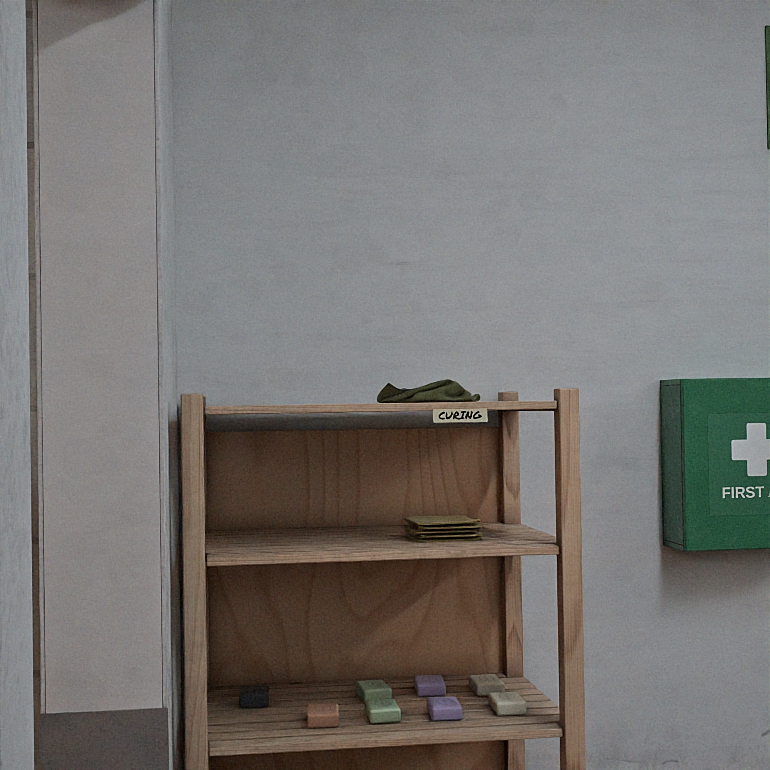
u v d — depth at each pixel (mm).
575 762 1979
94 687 1587
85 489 1590
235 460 2341
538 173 2456
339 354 2393
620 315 2475
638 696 2467
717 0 2516
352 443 2373
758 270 2518
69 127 1595
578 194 2467
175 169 2355
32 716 461
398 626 2380
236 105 2373
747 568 2504
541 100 2460
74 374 1591
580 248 2466
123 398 1599
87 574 1589
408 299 2415
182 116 2358
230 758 2330
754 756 2500
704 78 2509
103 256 1598
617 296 2475
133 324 1602
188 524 1899
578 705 1981
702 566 2491
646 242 2486
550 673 2442
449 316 2426
